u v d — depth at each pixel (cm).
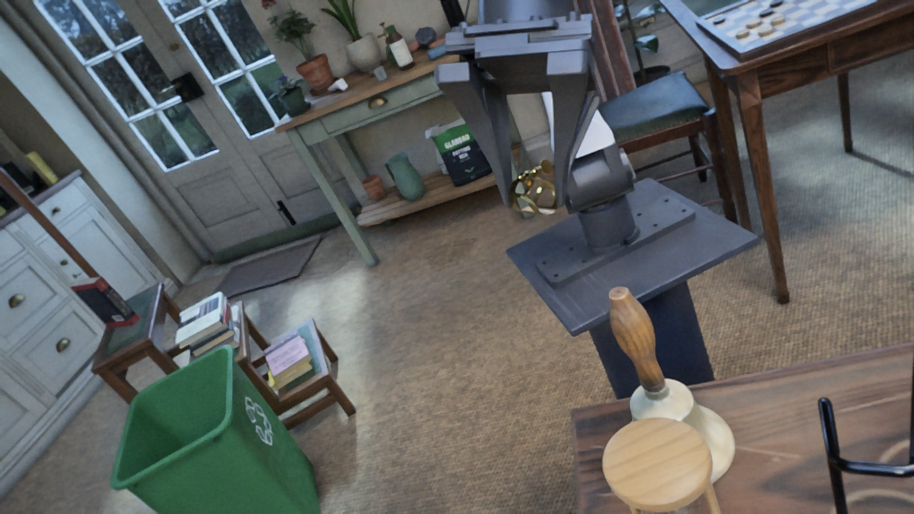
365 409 203.7
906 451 40.1
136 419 159.7
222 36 314.3
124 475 141.3
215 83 328.9
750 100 136.8
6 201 306.0
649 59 309.9
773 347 157.9
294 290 304.4
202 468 141.0
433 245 283.9
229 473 144.1
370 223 283.0
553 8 34.4
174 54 321.4
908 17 125.5
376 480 175.3
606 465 33.0
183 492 141.9
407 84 239.1
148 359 305.9
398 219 326.4
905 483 38.6
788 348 155.8
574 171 68.3
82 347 302.8
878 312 154.0
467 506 155.2
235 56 319.9
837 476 33.2
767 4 149.9
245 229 381.3
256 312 300.9
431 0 266.5
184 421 174.0
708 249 69.7
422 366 210.3
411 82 238.5
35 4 314.9
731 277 185.4
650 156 269.6
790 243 187.5
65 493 235.9
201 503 144.9
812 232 187.6
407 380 207.3
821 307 162.4
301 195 363.4
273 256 352.9
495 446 167.5
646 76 294.2
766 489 41.5
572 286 74.2
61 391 288.2
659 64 310.9
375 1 268.9
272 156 351.7
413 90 240.2
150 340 169.8
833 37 125.4
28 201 180.2
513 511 148.6
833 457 27.5
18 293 281.4
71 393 288.9
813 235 186.3
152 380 285.0
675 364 80.3
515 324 208.6
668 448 32.3
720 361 160.9
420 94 240.8
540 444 161.8
